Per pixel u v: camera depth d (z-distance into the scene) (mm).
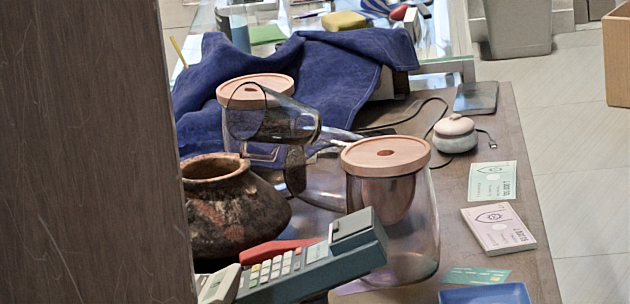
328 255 2021
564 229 4566
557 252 4433
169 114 1697
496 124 2799
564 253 4422
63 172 1716
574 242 4480
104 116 1701
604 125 5280
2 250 1738
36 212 1727
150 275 1736
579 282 4250
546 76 5794
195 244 2347
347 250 2007
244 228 2354
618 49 5340
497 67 5950
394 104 2955
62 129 1706
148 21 1676
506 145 2702
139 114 1698
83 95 1697
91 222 1726
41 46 1688
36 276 1743
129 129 1702
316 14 3349
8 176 1720
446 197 2526
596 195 4761
